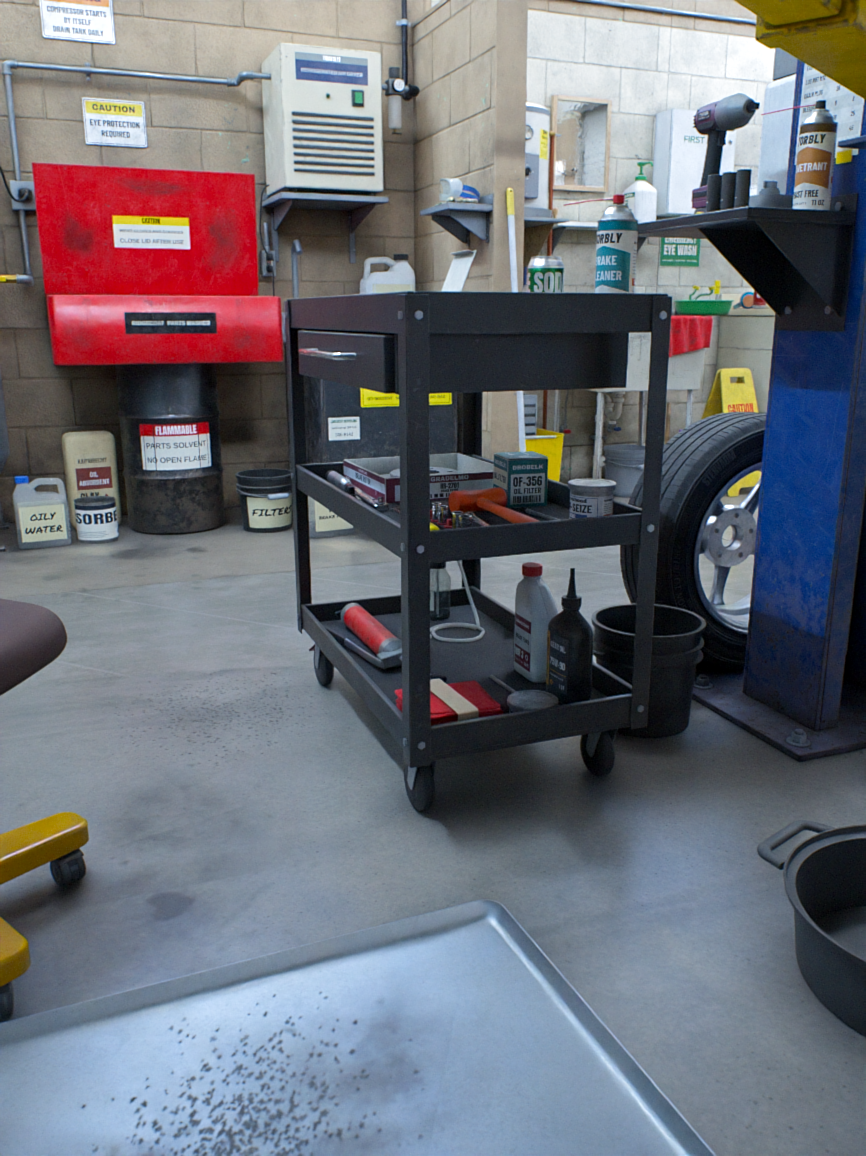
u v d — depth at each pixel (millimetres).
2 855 1448
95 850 1642
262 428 4523
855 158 1820
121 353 3661
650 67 4794
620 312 1592
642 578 1731
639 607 1744
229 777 1901
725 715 2174
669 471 2310
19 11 3782
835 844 1450
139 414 3871
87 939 1408
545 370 1671
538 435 4777
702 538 2496
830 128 1783
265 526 4019
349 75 3931
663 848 1648
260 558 3612
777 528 2118
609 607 2195
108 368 4214
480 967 1343
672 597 2308
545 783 1877
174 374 3836
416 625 1588
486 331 1514
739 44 4940
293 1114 1096
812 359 1972
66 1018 1227
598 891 1525
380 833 1696
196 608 2996
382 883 1547
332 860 1612
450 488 2078
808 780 1889
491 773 1918
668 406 5111
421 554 1560
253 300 3790
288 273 4396
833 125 1784
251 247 4182
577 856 1624
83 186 3873
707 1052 1192
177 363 3748
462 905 1443
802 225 1804
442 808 1782
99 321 3606
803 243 1814
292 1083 1140
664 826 1719
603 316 1582
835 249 1844
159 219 4013
